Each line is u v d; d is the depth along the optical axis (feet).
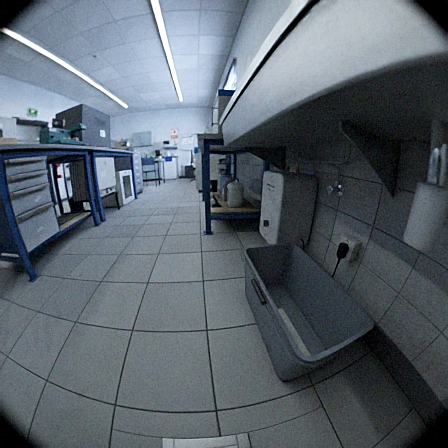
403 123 0.462
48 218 2.610
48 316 1.388
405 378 0.525
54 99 6.449
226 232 4.569
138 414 0.709
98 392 0.780
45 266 2.452
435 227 0.357
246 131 1.679
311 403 0.806
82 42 3.153
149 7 2.618
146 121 17.676
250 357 1.406
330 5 0.182
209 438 0.591
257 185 5.347
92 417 0.508
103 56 5.041
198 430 0.664
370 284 1.406
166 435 0.576
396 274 1.068
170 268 2.970
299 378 1.092
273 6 1.811
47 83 4.674
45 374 0.645
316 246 2.543
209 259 3.299
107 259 3.088
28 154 1.779
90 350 1.200
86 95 8.899
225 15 3.731
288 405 0.844
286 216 2.472
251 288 1.949
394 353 0.809
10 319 0.947
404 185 0.969
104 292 2.172
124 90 10.401
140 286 2.435
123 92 10.731
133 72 7.940
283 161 3.380
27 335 0.929
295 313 1.931
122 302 2.048
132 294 2.238
